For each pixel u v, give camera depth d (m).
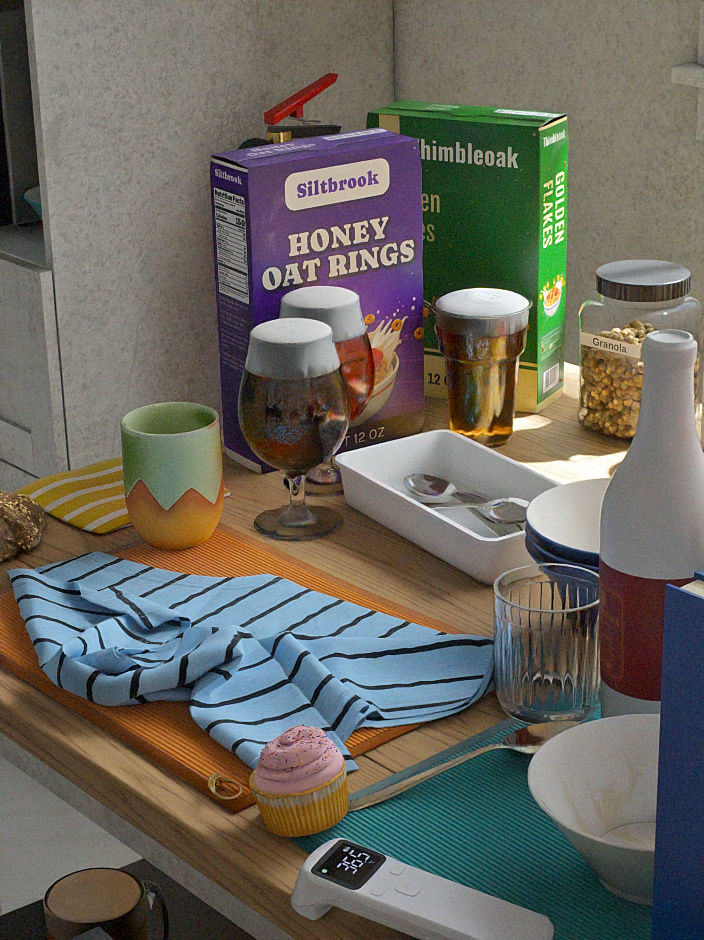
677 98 2.364
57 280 2.468
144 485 1.572
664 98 2.380
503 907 1.078
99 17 2.405
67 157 2.429
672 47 2.350
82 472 1.762
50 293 2.468
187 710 1.344
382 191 1.753
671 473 1.199
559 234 1.878
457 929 1.059
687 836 1.001
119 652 1.385
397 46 2.732
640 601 1.220
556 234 1.872
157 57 2.478
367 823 1.201
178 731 1.316
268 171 1.676
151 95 2.487
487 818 1.203
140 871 1.691
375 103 2.742
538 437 1.845
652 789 1.178
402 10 2.705
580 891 1.127
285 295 1.691
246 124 2.601
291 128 2.503
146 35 2.458
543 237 1.846
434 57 2.679
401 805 1.220
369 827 1.197
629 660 1.241
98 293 2.515
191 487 1.571
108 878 1.457
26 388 2.572
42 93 2.381
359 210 1.744
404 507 1.601
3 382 2.618
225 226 1.717
